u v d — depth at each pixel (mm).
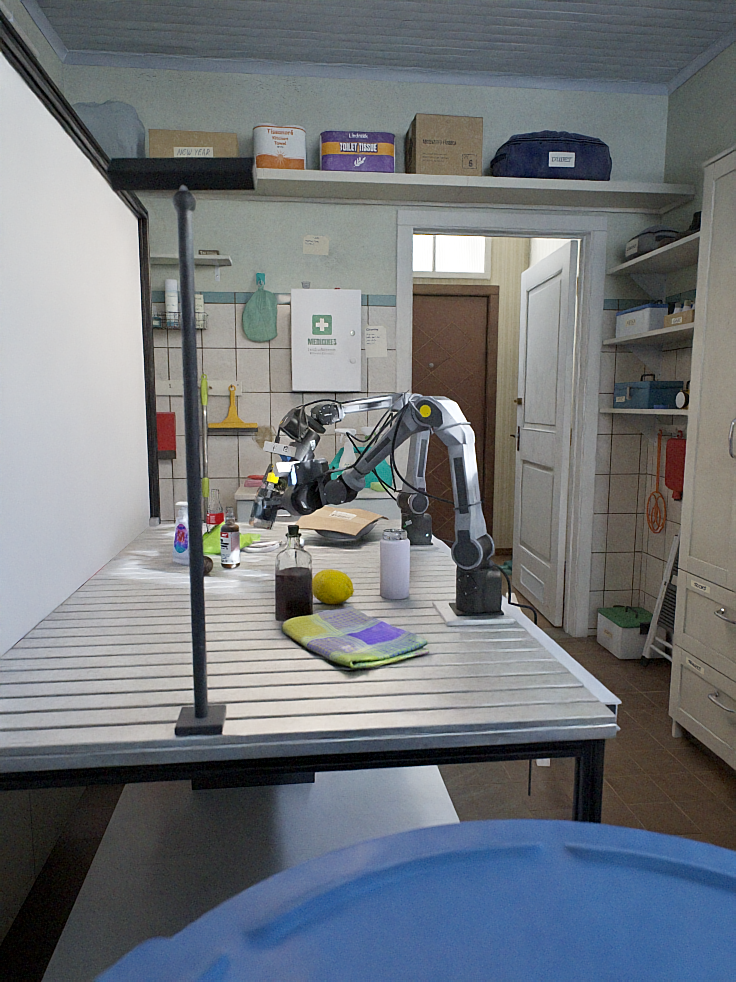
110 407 1820
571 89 3166
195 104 3009
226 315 3144
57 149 1424
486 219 3196
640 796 2105
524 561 4235
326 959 444
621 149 3233
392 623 1285
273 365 3197
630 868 530
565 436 3531
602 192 3019
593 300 3302
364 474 1413
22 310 1224
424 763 892
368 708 927
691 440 2311
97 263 1714
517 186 2931
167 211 3056
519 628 1258
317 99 3060
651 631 3135
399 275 3188
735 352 2088
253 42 2821
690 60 2965
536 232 3261
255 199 3069
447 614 1308
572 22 2672
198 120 3019
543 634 1234
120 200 1962
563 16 2630
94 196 1695
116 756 834
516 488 4404
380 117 3099
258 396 3210
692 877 518
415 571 1694
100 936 1260
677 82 3126
